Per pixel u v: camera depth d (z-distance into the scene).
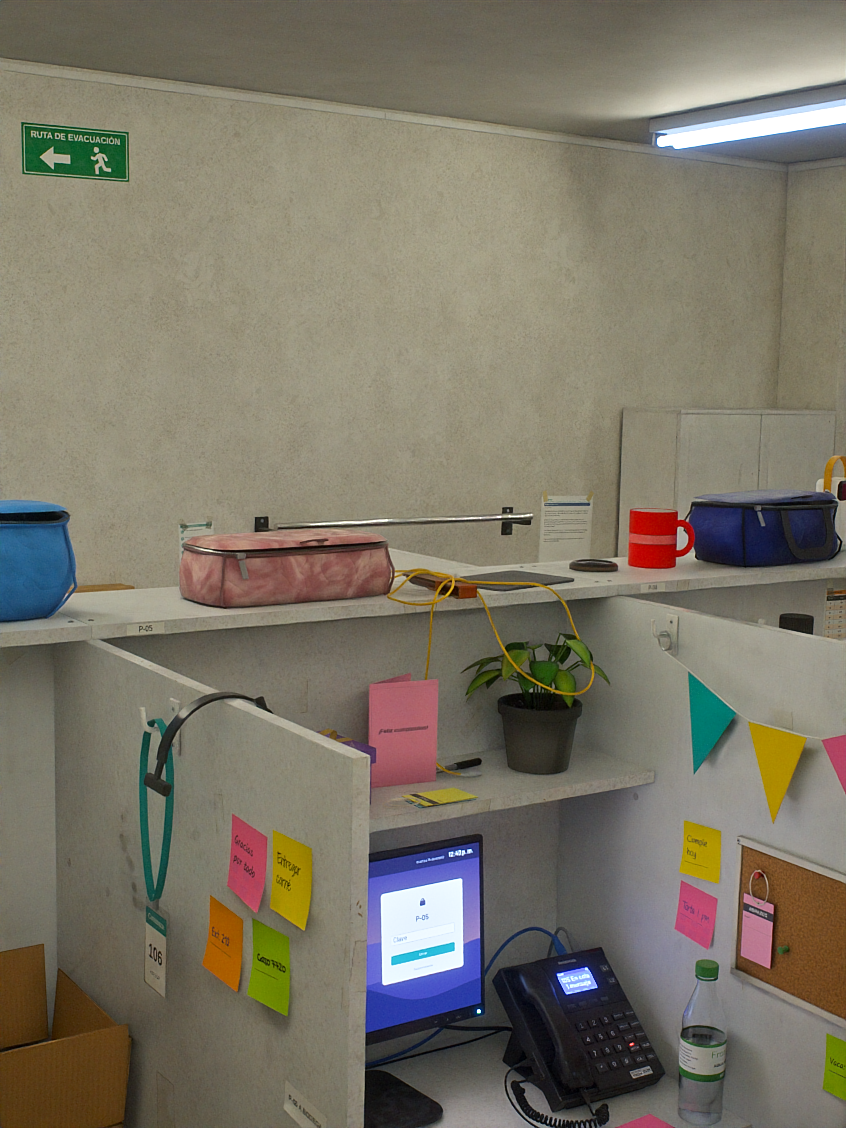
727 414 4.882
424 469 4.612
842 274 5.136
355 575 2.087
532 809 2.400
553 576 2.343
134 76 3.959
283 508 4.357
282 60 3.730
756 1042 2.090
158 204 4.038
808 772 1.986
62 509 1.869
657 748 2.230
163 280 4.071
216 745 1.537
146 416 4.090
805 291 5.277
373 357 4.465
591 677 2.167
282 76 3.936
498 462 4.764
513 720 2.194
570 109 4.333
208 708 1.548
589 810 2.370
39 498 3.951
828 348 5.204
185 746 1.601
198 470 4.194
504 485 4.788
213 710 1.538
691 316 5.144
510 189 4.667
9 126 3.794
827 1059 1.981
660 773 2.227
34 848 1.944
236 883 1.506
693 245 5.112
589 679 2.353
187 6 3.187
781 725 2.022
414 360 4.546
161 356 4.094
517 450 4.800
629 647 2.271
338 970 1.349
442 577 2.167
